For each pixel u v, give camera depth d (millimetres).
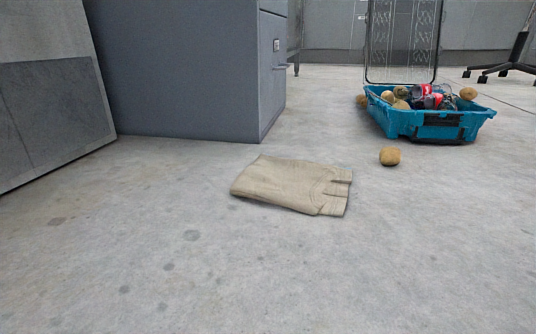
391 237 437
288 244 425
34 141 599
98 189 579
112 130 815
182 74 763
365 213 496
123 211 507
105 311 324
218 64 730
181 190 574
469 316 315
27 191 575
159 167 673
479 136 855
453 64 2543
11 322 315
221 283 360
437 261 390
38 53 593
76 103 689
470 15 2317
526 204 517
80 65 690
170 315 319
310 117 1054
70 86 669
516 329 302
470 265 383
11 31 543
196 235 446
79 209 514
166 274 373
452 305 327
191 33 710
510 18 2273
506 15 2271
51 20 614
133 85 811
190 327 305
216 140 828
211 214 497
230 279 365
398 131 805
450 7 2322
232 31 686
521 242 425
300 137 855
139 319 314
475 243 423
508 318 313
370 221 474
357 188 575
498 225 462
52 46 620
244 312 322
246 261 394
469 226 459
